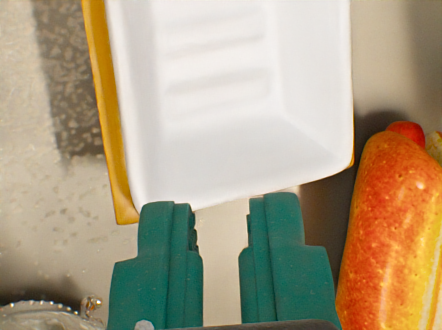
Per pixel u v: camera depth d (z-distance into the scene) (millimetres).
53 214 358
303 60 335
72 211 360
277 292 161
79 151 352
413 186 358
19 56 330
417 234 363
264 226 181
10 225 353
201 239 387
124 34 289
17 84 334
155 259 173
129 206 327
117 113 312
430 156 363
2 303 364
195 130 341
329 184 401
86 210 362
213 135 342
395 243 364
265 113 350
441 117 410
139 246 181
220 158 335
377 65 388
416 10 385
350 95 329
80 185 357
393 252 365
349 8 316
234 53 337
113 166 319
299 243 175
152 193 318
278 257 170
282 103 349
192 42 325
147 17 318
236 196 327
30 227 356
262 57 341
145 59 319
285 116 350
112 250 373
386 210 363
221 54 335
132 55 295
